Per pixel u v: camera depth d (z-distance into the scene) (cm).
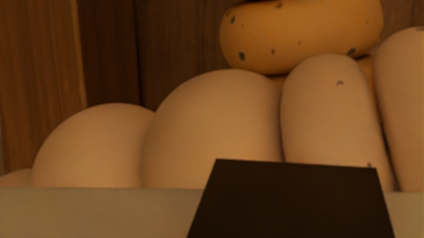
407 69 10.0
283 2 11.9
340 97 10.1
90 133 11.2
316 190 5.6
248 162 6.2
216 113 10.4
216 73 11.0
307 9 11.8
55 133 11.5
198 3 29.3
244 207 5.2
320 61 10.5
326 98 10.1
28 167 33.4
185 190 5.9
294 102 10.2
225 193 5.5
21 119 32.4
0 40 31.1
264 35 11.9
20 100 32.1
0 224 5.4
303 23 11.8
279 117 10.8
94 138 11.2
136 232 5.3
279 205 5.3
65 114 27.3
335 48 11.9
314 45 11.8
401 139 10.0
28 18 30.4
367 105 10.2
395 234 5.4
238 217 5.0
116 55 28.8
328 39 11.8
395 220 5.6
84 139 11.2
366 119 10.1
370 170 6.1
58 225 5.4
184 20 29.7
